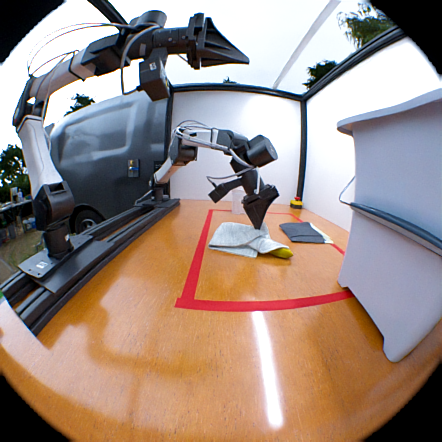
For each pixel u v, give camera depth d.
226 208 0.928
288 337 0.169
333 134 0.662
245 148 0.371
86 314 0.169
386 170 0.138
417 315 0.054
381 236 0.158
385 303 0.123
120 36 0.103
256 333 0.183
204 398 0.093
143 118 1.184
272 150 0.335
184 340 0.169
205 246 0.447
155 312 0.210
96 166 1.261
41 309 0.112
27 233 1.889
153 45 0.136
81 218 1.459
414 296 0.071
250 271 0.335
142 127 1.198
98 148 1.236
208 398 0.093
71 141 1.209
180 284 0.284
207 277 0.311
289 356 0.139
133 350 0.139
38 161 0.158
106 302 0.207
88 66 0.129
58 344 0.096
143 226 0.521
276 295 0.258
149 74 0.140
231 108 0.974
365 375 0.068
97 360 0.106
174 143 0.529
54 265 0.186
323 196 0.825
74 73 0.122
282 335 0.174
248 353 0.152
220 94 0.942
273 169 1.094
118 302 0.214
